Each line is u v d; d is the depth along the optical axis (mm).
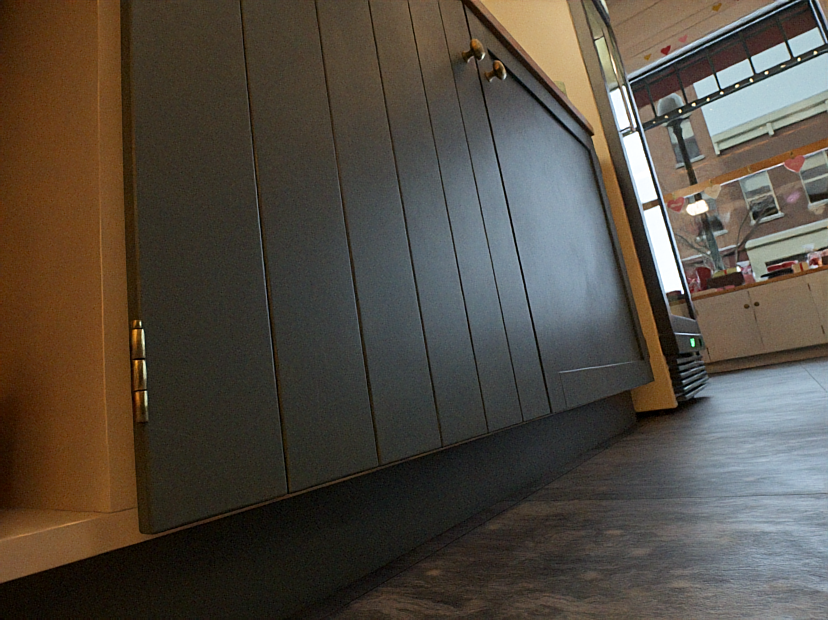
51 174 369
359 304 435
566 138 1208
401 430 437
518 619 314
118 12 338
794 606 268
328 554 423
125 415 279
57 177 358
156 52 333
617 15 4653
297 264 388
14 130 464
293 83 438
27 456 368
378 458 407
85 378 295
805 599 273
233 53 389
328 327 398
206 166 343
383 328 453
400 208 525
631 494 578
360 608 375
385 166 523
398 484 515
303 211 408
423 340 498
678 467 677
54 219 356
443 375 511
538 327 743
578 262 1021
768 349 3339
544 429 830
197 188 333
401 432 436
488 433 557
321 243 416
